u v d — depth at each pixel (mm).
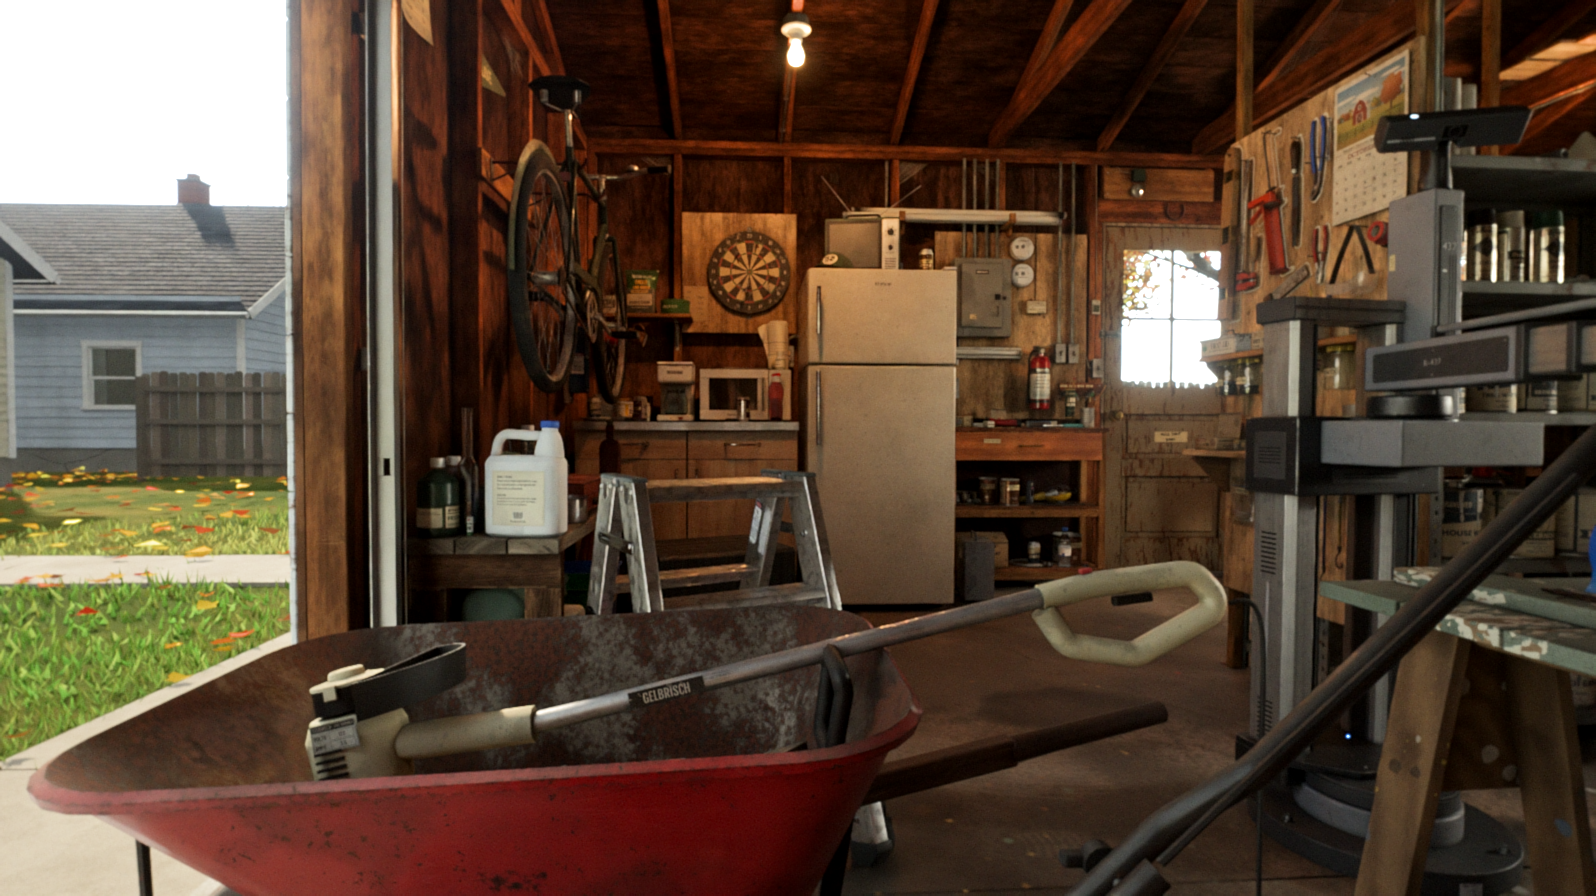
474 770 1086
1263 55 3904
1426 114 1633
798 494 1718
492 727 893
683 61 3893
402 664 916
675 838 682
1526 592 804
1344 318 1695
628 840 680
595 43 3773
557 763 1107
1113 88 4114
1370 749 1719
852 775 694
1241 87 2756
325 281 1672
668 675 1155
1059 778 1928
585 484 2379
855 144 4422
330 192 1667
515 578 1906
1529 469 3973
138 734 790
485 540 1870
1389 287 1763
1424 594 522
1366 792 1556
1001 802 1803
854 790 712
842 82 4048
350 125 1697
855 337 3615
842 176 4422
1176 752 2083
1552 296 2245
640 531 1475
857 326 3615
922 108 4241
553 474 1901
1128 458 4493
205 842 648
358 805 644
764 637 1179
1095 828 1684
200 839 646
